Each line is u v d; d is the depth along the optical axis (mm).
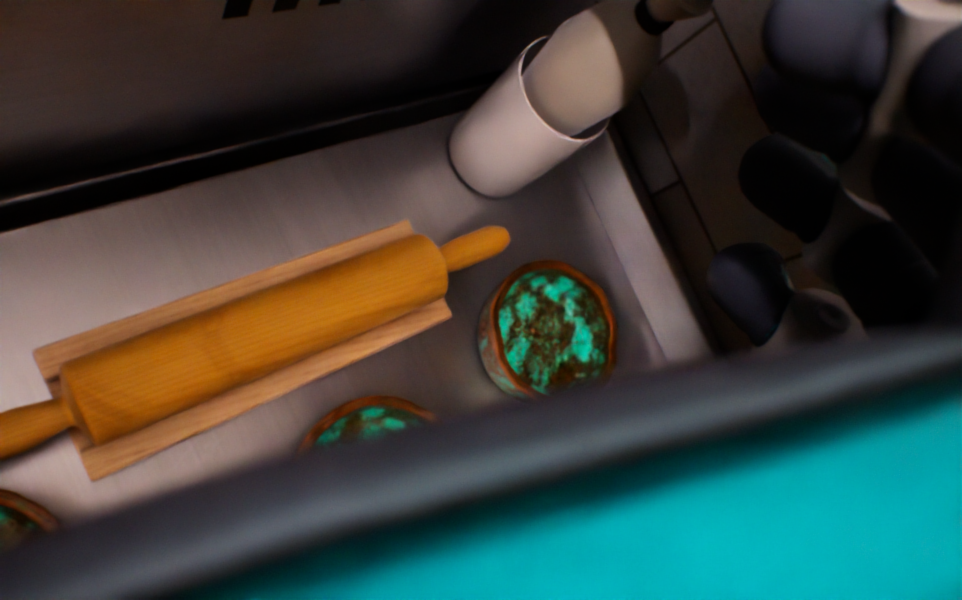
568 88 506
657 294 687
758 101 70
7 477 430
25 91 380
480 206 647
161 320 472
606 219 705
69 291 469
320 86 544
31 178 477
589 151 690
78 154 474
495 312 580
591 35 481
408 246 535
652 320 705
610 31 475
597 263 698
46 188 514
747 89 557
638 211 668
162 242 505
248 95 503
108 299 480
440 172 635
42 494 436
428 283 534
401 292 520
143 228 501
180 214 516
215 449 489
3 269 455
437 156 637
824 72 52
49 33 343
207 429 484
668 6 442
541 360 631
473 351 606
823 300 80
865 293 68
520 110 541
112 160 506
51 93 392
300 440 518
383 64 558
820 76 52
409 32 523
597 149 681
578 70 495
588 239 700
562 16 636
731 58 559
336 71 531
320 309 484
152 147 515
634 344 696
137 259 494
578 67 494
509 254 650
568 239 688
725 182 603
